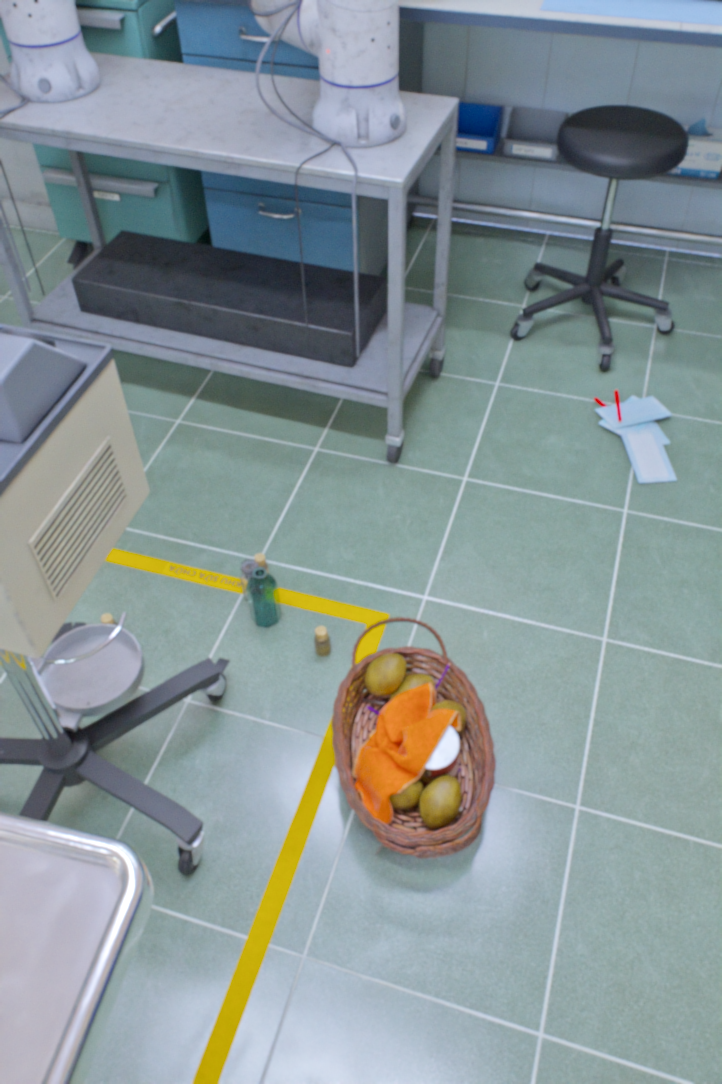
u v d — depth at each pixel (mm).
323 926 1524
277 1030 1419
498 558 2070
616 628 1931
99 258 2378
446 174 2084
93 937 625
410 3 1969
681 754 1728
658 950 1488
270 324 2193
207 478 2267
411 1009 1435
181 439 2368
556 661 1877
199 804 1677
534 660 1879
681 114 2652
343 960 1487
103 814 1667
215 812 1666
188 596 2012
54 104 1997
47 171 2570
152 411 2448
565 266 2900
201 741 1766
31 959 615
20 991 602
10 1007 595
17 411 941
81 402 1034
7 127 1954
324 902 1551
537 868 1584
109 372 1079
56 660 1438
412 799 1601
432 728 1621
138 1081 1375
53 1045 580
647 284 2821
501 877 1575
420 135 1858
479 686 1839
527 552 2081
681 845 1607
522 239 3017
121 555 2097
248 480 2259
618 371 2528
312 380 2200
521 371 2536
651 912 1530
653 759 1722
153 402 2474
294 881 1577
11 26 1916
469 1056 1389
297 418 2417
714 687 1827
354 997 1449
